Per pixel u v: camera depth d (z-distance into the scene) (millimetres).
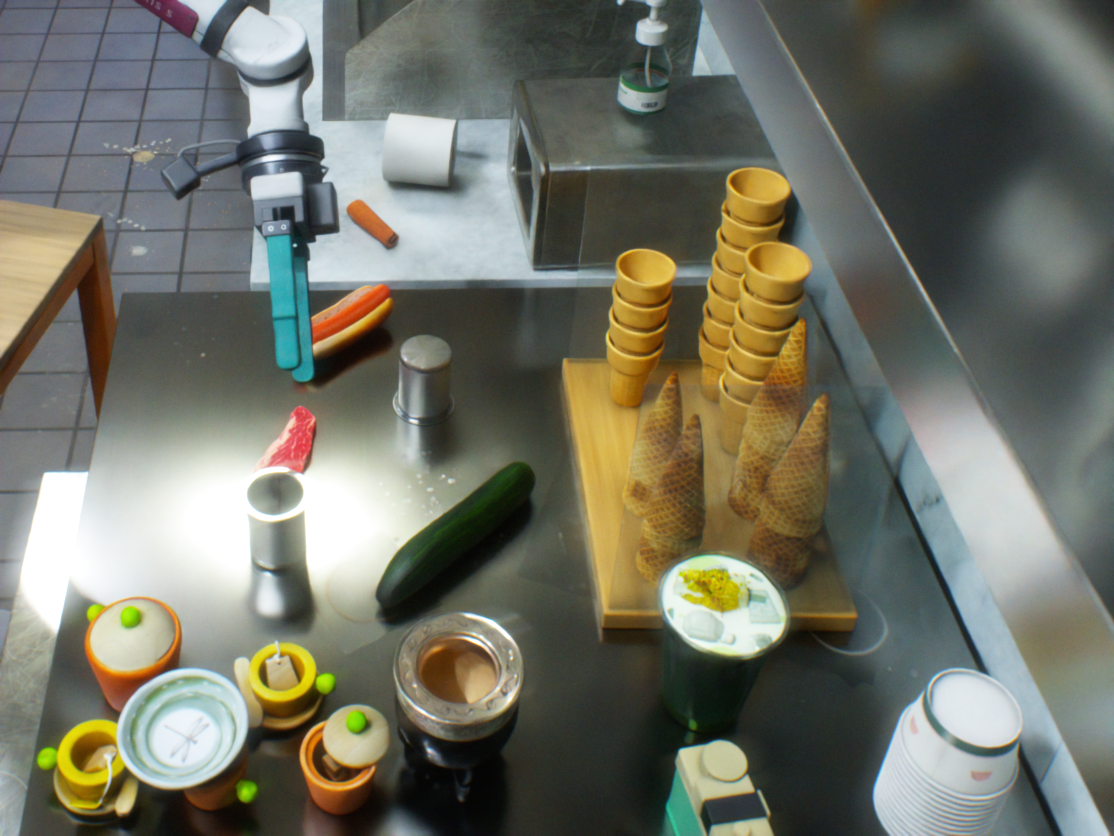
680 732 1064
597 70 1764
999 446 482
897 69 690
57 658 1119
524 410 1356
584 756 1047
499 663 997
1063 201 596
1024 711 1049
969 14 739
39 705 1148
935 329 533
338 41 1973
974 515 502
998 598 484
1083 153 627
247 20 1077
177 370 1404
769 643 990
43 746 1054
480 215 1626
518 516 1244
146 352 1426
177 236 3118
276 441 1307
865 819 1006
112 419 1346
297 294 1093
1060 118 652
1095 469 466
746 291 1205
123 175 3321
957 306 537
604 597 1145
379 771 1037
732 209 1210
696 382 1360
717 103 1560
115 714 1077
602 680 1102
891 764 985
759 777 1033
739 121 1528
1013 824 1003
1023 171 615
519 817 1007
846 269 625
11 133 3478
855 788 1026
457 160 1723
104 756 1007
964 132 642
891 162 621
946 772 932
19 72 3730
